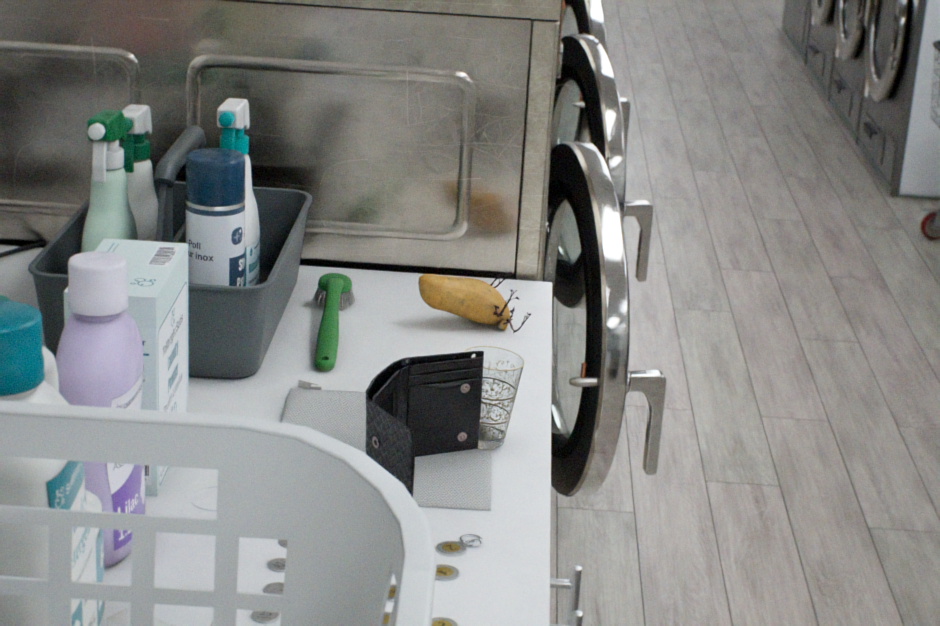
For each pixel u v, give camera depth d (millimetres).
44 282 1876
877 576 3771
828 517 4029
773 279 5641
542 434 1827
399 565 1022
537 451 1786
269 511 1122
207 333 1891
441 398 1720
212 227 1888
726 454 4329
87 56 2230
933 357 5051
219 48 2221
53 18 2218
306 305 2156
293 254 2110
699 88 8274
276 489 1118
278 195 2221
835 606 3637
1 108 2261
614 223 2544
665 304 5355
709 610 3592
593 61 3422
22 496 1212
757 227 6181
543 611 1480
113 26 2218
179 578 1499
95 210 1924
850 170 6995
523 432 1829
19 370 1221
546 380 1969
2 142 2277
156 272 1638
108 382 1447
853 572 3782
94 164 1881
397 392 1689
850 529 3977
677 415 4544
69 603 1139
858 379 4855
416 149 2254
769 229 6164
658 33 9526
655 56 8930
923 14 6414
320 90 2234
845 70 7785
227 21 2209
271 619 1440
